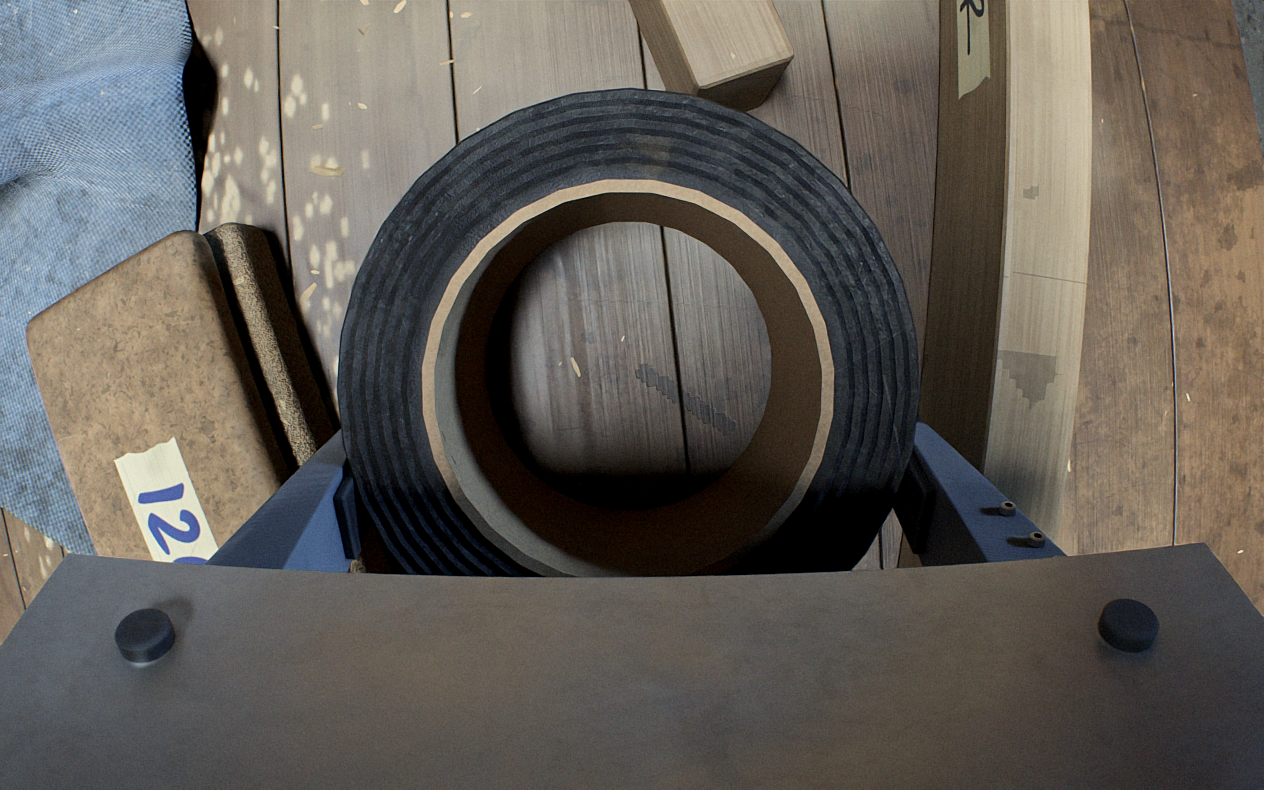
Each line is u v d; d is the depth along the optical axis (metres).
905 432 0.140
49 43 0.173
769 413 0.184
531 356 0.189
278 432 0.168
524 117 0.133
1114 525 0.197
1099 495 0.196
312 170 0.182
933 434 0.150
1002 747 0.059
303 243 0.184
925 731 0.061
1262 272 0.191
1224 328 0.192
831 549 0.142
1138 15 0.183
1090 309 0.191
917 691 0.065
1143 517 0.197
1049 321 0.149
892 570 0.079
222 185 0.182
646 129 0.134
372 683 0.065
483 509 0.142
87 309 0.150
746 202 0.135
